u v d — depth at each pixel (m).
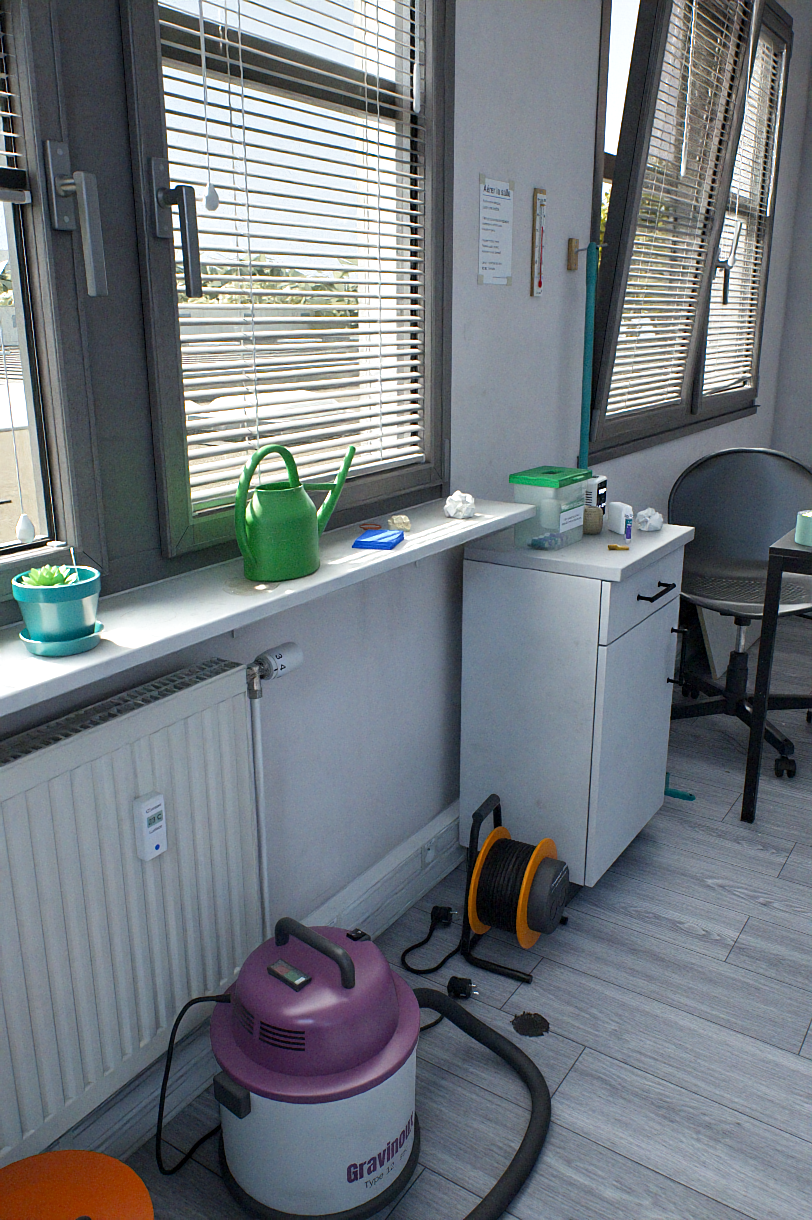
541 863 1.988
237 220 1.475
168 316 1.378
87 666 1.124
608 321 2.600
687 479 3.141
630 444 2.931
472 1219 1.409
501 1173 1.521
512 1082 1.701
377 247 1.774
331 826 1.961
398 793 2.162
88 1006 1.335
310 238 1.632
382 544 1.663
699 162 2.868
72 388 1.264
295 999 1.349
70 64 1.211
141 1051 1.437
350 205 1.693
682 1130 1.599
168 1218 1.448
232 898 1.568
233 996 1.489
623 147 2.497
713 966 1.999
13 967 1.219
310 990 1.361
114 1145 1.518
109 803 1.308
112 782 1.307
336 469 1.778
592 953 2.041
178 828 1.438
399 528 1.797
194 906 1.485
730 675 3.029
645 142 2.462
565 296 2.462
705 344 3.384
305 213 1.599
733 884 2.285
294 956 1.431
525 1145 1.534
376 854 2.125
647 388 2.996
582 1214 1.451
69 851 1.264
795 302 4.265
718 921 2.146
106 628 1.254
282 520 1.446
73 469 1.283
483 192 2.057
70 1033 1.315
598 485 2.262
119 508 1.385
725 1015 1.860
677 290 3.034
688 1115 1.629
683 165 2.515
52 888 1.250
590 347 2.473
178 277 1.401
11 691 1.047
